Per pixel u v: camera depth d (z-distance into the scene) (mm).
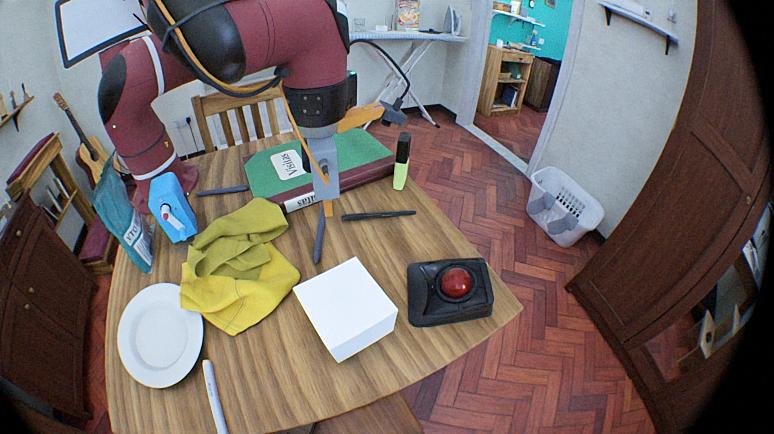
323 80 274
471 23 1815
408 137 493
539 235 1339
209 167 633
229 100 772
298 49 226
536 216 1402
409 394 763
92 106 1250
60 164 906
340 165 582
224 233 448
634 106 813
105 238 1081
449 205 1565
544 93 2711
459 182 1738
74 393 320
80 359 505
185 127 1792
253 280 356
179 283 366
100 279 1005
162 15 126
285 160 600
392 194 548
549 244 1279
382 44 2022
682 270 362
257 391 249
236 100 783
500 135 2297
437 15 1990
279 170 570
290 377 271
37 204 645
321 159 317
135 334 268
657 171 491
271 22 178
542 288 1065
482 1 1622
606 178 1117
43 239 554
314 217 498
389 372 279
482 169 1858
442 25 2072
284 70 247
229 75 180
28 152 638
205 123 765
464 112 2324
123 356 223
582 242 1257
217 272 386
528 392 677
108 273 1054
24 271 350
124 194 359
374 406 431
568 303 966
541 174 1432
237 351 291
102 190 285
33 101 640
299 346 307
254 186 527
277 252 428
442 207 1553
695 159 309
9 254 272
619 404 423
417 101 2234
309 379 271
